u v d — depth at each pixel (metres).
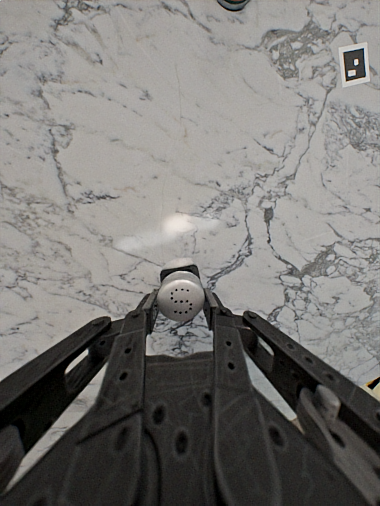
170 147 0.169
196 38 0.157
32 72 0.140
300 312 0.233
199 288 0.090
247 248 0.203
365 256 0.237
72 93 0.148
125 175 0.166
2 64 0.136
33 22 0.135
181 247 0.188
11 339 0.172
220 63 0.164
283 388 0.052
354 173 0.212
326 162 0.202
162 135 0.166
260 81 0.174
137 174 0.168
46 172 0.154
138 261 0.182
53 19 0.137
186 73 0.161
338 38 0.180
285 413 0.261
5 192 0.151
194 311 0.091
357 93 0.195
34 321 0.173
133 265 0.182
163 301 0.087
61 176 0.156
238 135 0.179
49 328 0.177
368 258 0.239
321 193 0.208
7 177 0.149
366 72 0.192
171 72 0.158
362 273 0.241
